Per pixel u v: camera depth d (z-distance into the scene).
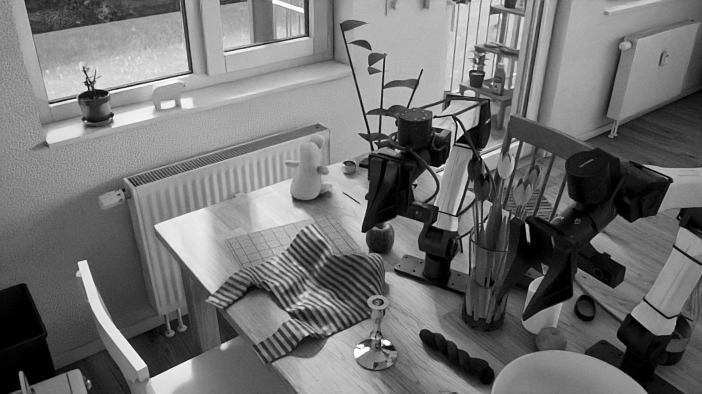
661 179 0.829
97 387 2.036
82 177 1.887
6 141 1.694
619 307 1.332
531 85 3.428
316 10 2.319
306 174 1.706
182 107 2.004
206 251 1.504
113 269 2.097
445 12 2.705
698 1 4.170
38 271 1.920
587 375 1.072
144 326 2.269
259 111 2.212
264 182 2.211
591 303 1.339
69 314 2.058
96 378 2.072
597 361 1.062
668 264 1.022
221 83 2.278
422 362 1.183
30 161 1.762
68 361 2.116
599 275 0.864
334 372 1.157
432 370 1.165
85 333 2.130
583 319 1.288
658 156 3.705
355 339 1.238
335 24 2.414
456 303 1.341
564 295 0.810
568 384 1.076
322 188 1.744
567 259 0.762
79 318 2.090
